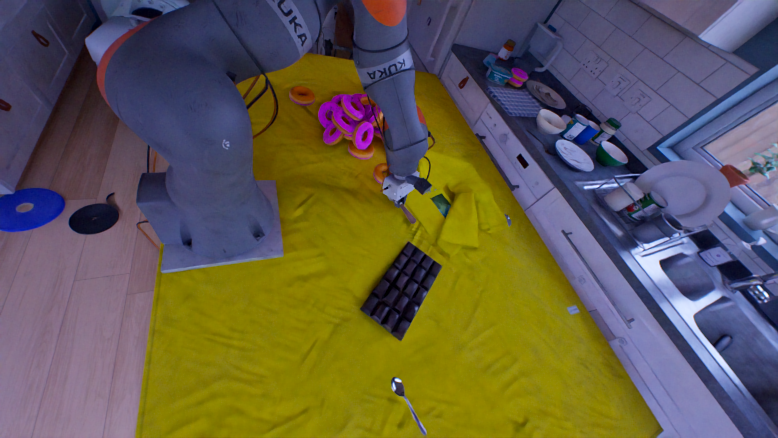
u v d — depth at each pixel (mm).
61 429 893
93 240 1227
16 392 906
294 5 409
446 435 605
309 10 426
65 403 928
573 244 1033
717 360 770
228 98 399
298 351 607
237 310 615
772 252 994
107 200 1342
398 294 749
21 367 942
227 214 576
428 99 1447
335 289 713
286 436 521
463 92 1584
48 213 1214
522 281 933
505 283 904
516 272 947
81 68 1740
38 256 1131
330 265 746
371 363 640
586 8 1443
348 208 875
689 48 1112
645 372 897
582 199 1041
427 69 1766
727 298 982
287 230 765
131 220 1325
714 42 931
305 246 755
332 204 864
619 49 1330
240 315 611
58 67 1503
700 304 897
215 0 385
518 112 1297
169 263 613
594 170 1217
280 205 803
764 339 919
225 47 417
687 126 1150
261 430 515
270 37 413
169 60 358
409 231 900
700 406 787
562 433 687
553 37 1437
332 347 634
